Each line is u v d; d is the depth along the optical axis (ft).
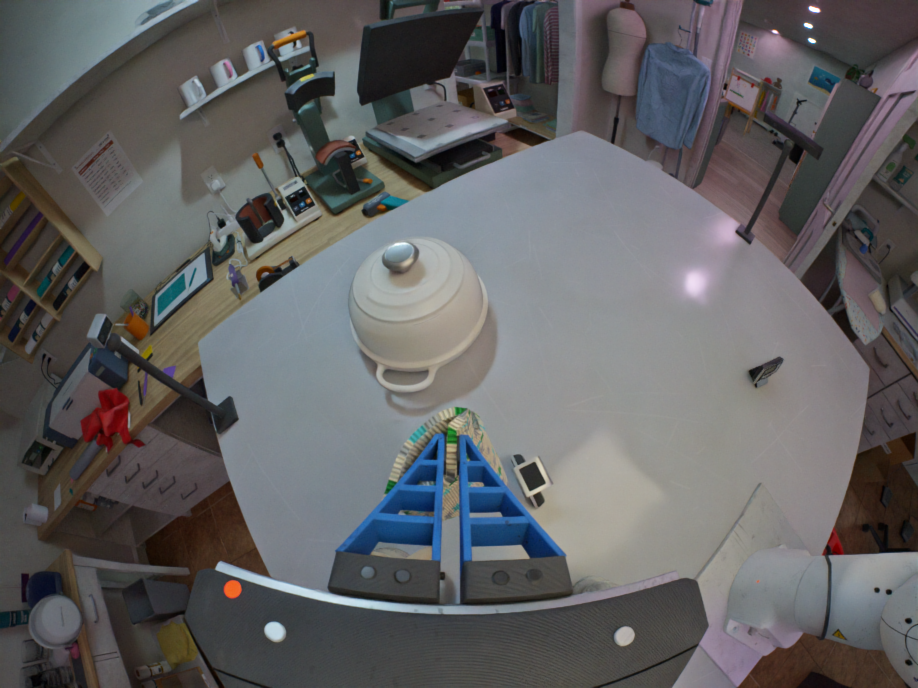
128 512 3.949
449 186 2.715
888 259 1.857
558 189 2.541
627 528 1.271
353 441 1.677
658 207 2.336
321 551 1.389
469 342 1.707
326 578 1.314
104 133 1.589
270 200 2.924
